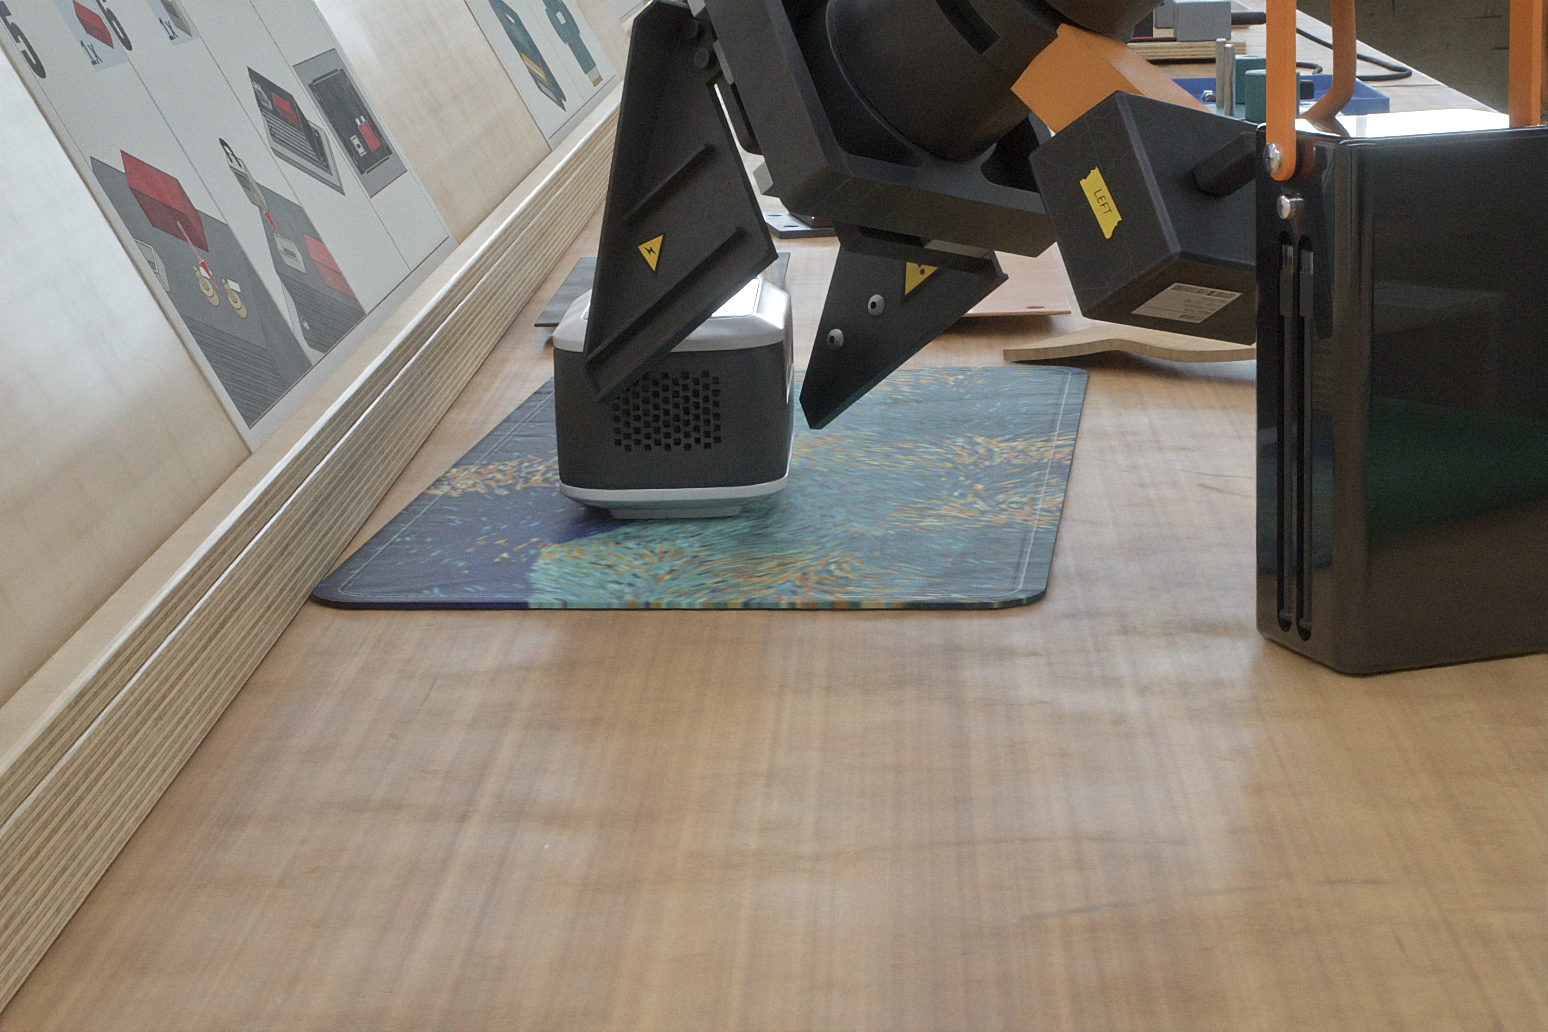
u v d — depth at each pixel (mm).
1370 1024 528
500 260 1251
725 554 866
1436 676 734
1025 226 874
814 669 756
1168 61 2472
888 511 913
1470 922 574
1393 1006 536
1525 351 732
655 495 895
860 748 692
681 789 667
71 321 786
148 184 909
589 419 892
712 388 888
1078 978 553
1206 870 606
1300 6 7086
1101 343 1134
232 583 743
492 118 1516
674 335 859
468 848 633
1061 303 1233
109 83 925
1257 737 691
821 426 938
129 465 771
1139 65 815
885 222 846
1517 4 746
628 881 610
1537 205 725
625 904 597
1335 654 735
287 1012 548
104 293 822
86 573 707
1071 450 991
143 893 612
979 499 925
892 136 842
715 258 851
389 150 1249
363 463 925
